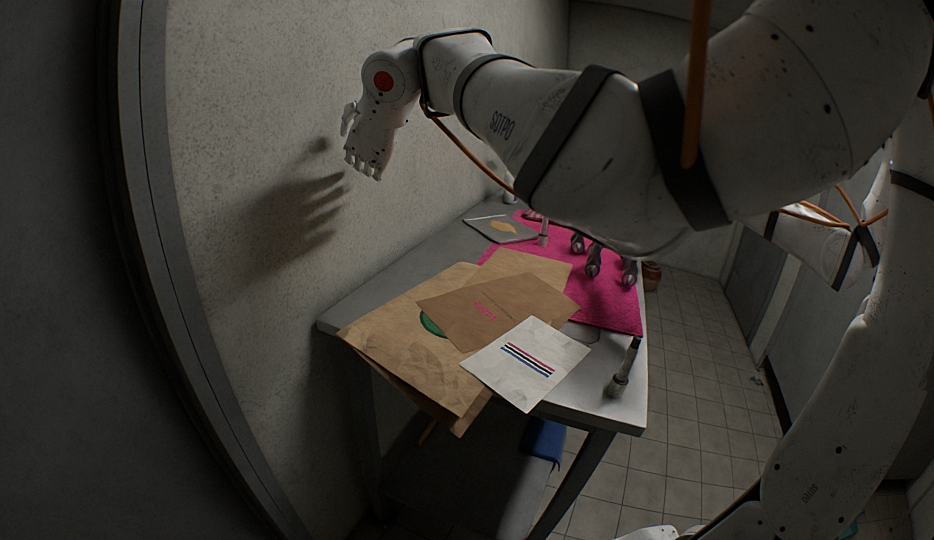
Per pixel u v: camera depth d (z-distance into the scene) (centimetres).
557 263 90.6
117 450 36.9
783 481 20.1
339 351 78.8
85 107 25.3
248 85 41.3
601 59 260.5
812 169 8.0
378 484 96.1
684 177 11.8
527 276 83.4
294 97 49.6
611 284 81.7
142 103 27.6
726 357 185.3
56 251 26.7
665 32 218.9
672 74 11.7
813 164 7.9
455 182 114.2
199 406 46.2
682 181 11.9
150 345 42.8
